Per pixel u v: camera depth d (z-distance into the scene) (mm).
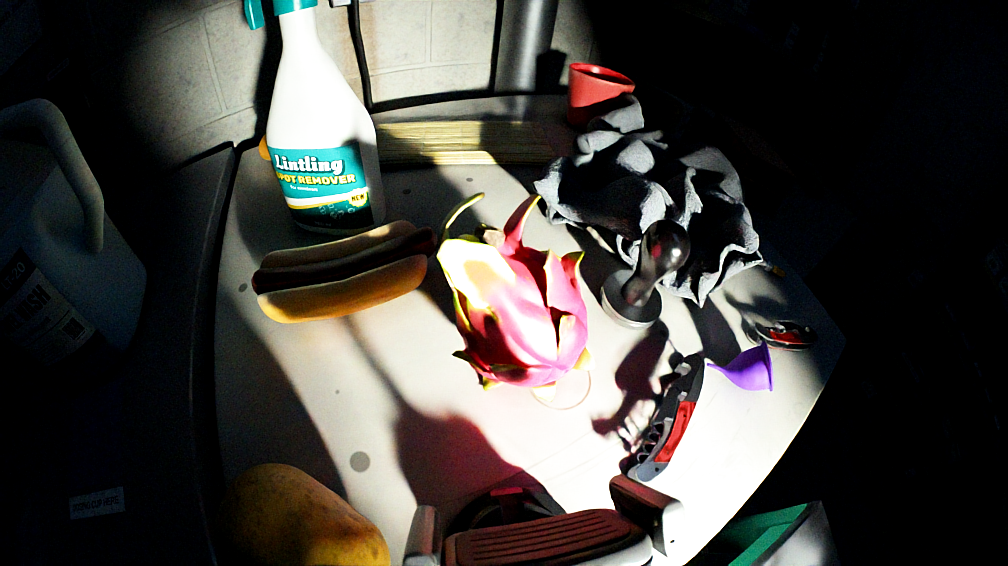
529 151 403
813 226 629
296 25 153
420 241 240
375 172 268
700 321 288
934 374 831
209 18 272
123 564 91
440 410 219
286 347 230
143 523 120
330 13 386
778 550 172
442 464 198
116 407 162
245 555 93
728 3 386
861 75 554
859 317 1224
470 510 175
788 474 1070
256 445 183
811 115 846
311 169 237
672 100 570
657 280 243
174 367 200
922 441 806
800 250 541
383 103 575
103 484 120
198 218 306
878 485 955
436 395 225
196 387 203
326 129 213
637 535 93
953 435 529
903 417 889
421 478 191
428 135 414
